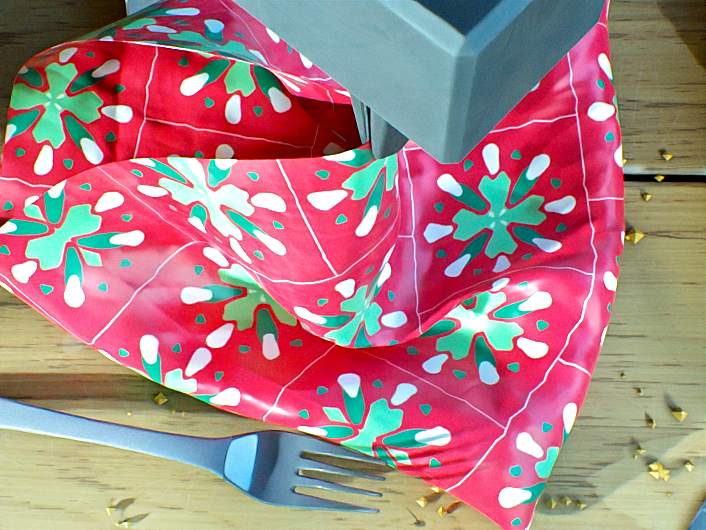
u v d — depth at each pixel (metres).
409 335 0.365
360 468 0.370
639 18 0.416
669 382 0.376
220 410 0.377
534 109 0.388
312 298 0.327
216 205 0.314
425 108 0.106
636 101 0.407
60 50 0.373
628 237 0.389
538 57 0.111
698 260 0.388
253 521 0.366
